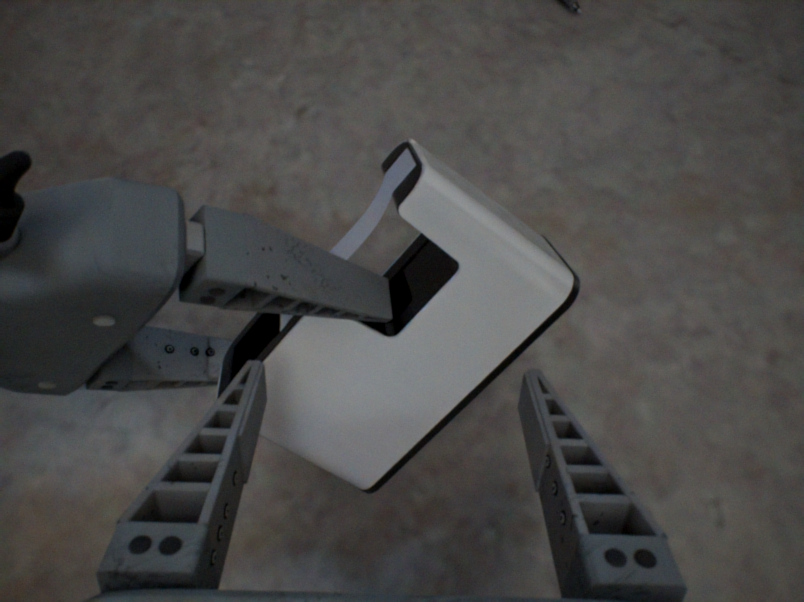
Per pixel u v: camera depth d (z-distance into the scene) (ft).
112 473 1.129
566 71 1.381
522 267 0.733
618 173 1.287
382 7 1.470
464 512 1.076
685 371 1.140
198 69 1.435
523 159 1.310
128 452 1.141
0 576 1.078
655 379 1.138
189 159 1.352
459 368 0.791
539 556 1.046
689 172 1.280
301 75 1.414
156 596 0.392
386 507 1.085
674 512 1.059
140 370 0.828
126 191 0.542
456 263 0.734
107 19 1.500
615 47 1.397
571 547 0.480
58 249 0.526
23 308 0.542
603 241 1.237
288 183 1.319
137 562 0.429
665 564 0.444
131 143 1.374
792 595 1.007
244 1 1.498
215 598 0.391
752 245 1.218
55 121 1.405
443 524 1.071
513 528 1.063
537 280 0.743
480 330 0.767
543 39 1.414
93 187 0.541
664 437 1.102
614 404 1.126
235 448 0.538
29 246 0.533
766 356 1.142
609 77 1.370
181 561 0.431
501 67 1.394
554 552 0.525
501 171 1.303
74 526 1.101
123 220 0.531
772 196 1.252
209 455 0.519
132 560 0.430
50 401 1.181
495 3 1.457
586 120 1.335
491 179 1.297
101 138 1.382
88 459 1.140
